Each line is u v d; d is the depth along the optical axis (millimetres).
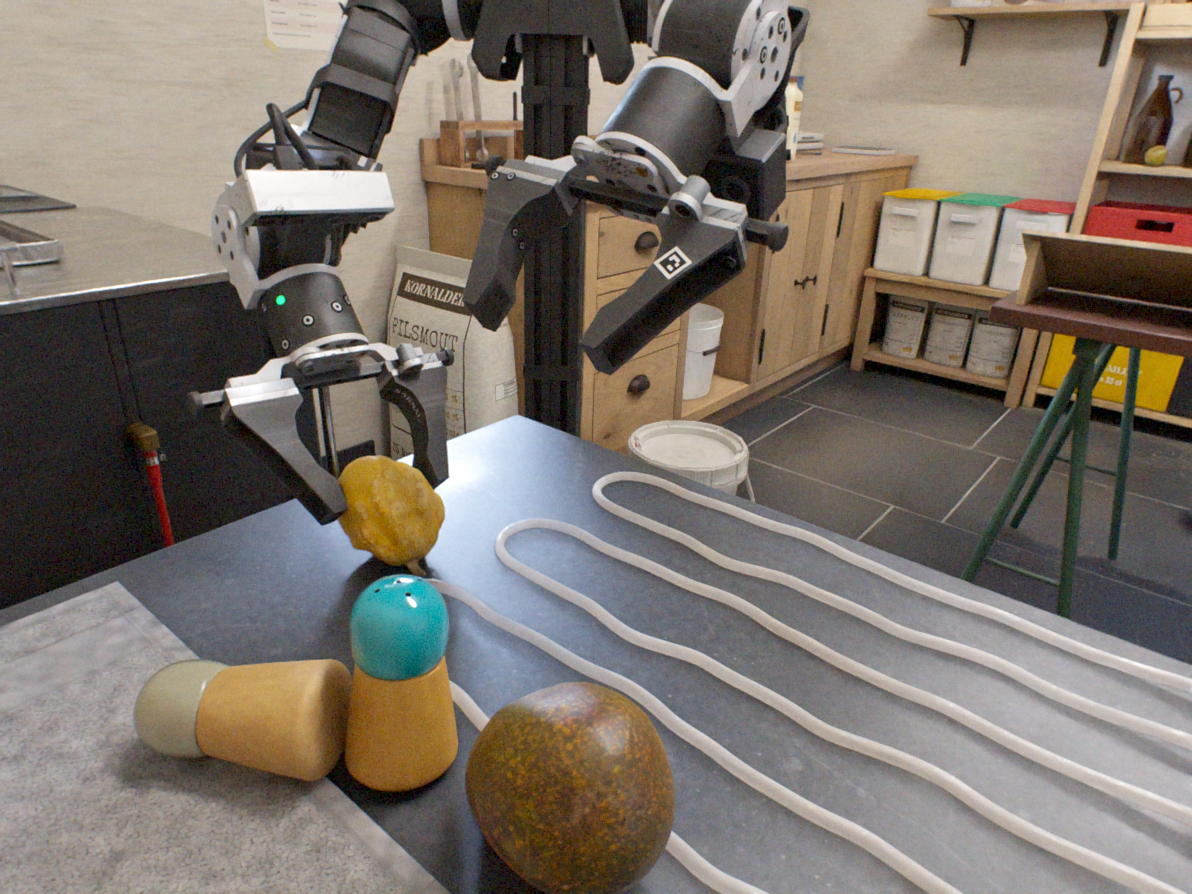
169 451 892
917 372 3429
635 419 2276
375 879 292
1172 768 359
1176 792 346
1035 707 393
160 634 416
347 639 424
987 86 3158
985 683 408
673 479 614
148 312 832
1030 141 3119
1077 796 343
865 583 489
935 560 2015
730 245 359
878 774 350
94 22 1504
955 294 3070
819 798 337
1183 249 1190
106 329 806
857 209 3091
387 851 303
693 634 437
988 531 1546
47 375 776
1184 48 2743
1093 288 1432
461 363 1982
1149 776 354
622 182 404
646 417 2319
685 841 316
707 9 401
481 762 281
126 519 876
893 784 345
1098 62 2907
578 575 487
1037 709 391
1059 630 451
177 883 288
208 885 287
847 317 3336
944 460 2586
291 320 484
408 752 322
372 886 289
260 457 468
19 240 964
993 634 446
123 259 918
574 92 757
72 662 394
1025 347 2960
